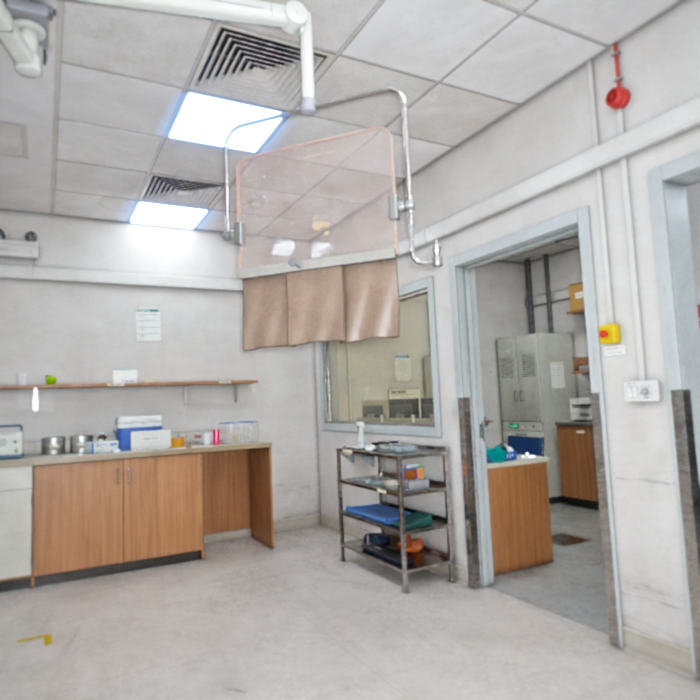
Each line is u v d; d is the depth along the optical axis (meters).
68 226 4.889
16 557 3.985
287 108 3.249
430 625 3.091
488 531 3.747
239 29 2.548
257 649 2.878
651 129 2.558
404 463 4.381
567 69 2.974
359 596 3.592
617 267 2.761
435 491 3.800
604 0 2.458
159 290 5.192
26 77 2.846
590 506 6.001
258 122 2.099
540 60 2.884
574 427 6.103
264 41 2.664
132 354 5.029
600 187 2.830
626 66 2.725
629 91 2.701
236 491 5.315
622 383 2.733
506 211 3.428
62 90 2.978
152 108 3.193
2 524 3.965
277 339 2.019
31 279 4.695
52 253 4.810
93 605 3.627
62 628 3.263
